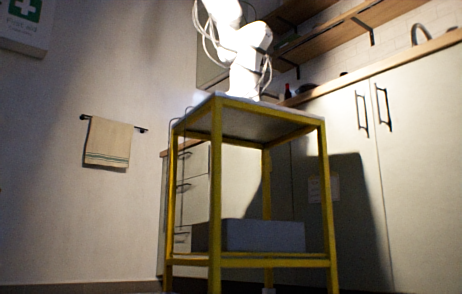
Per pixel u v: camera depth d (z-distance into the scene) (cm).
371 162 133.7
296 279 149.6
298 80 251.9
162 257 231.3
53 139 215.0
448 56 119.8
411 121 125.2
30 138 207.4
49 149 212.3
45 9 216.3
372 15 201.3
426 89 123.3
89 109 232.7
